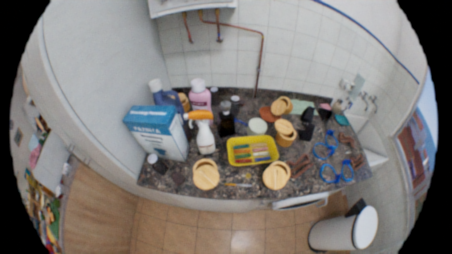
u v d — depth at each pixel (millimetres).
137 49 427
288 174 443
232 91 825
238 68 719
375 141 687
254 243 920
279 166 491
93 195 583
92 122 265
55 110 175
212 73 754
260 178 499
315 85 733
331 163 511
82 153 391
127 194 1011
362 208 448
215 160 558
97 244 401
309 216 1023
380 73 470
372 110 757
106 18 204
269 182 421
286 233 947
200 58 682
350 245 334
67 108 167
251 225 1048
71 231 223
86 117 240
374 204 522
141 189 723
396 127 424
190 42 588
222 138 634
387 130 546
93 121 269
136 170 491
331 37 464
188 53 658
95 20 165
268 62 671
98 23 183
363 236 290
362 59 477
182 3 296
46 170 233
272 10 443
